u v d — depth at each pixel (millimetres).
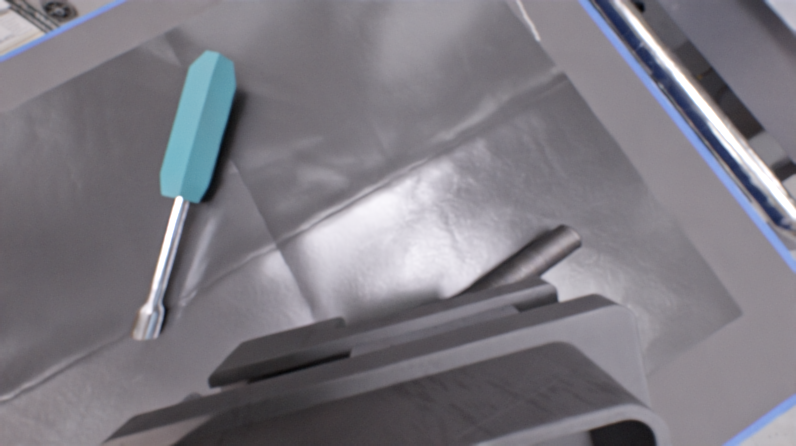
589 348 60
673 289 203
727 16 292
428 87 228
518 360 57
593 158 218
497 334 60
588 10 243
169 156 192
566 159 218
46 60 236
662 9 646
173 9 242
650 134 222
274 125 224
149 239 212
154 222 214
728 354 197
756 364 196
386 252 209
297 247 207
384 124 224
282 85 230
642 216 211
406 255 208
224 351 200
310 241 208
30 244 212
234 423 59
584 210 212
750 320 200
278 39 236
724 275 205
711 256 207
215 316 203
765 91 296
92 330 202
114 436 59
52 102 229
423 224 212
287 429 54
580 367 51
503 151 219
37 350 200
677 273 205
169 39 237
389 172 215
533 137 221
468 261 207
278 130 224
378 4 240
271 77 231
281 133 223
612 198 213
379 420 51
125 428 61
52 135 225
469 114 223
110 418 194
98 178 219
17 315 205
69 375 196
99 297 206
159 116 226
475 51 233
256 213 214
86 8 1262
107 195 217
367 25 237
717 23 301
